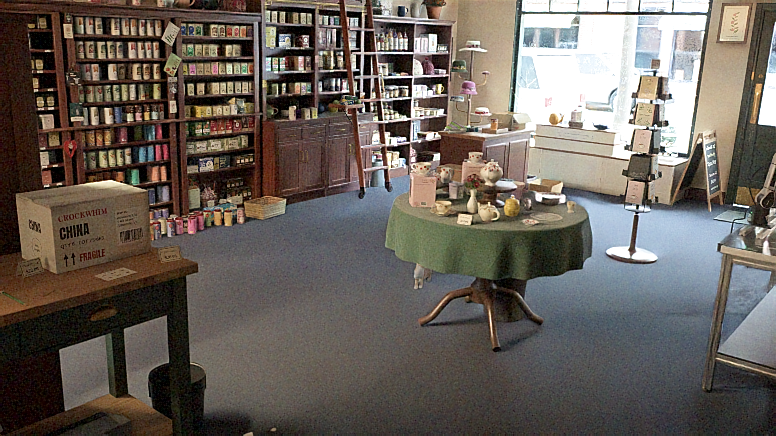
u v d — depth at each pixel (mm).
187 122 6294
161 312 2400
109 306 2228
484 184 4011
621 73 10350
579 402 3374
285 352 3798
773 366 3298
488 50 9330
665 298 4807
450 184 4155
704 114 7760
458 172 6526
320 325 4166
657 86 5280
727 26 7448
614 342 4068
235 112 6477
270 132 6746
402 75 8416
